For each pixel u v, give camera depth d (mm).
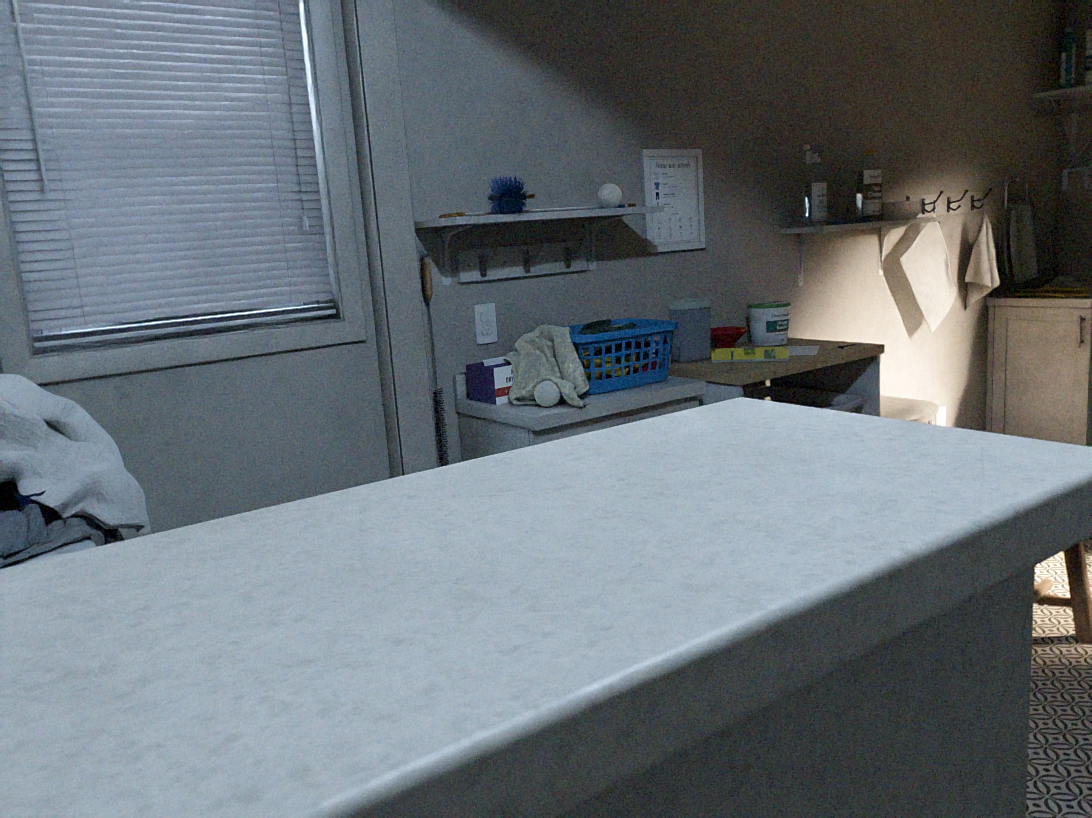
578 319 2789
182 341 2110
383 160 2292
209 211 2140
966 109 3877
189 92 2089
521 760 132
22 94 1895
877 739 220
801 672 169
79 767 129
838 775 212
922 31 3633
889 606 184
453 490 256
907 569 186
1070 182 4345
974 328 4117
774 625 163
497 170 2559
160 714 142
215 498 2204
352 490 264
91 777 126
